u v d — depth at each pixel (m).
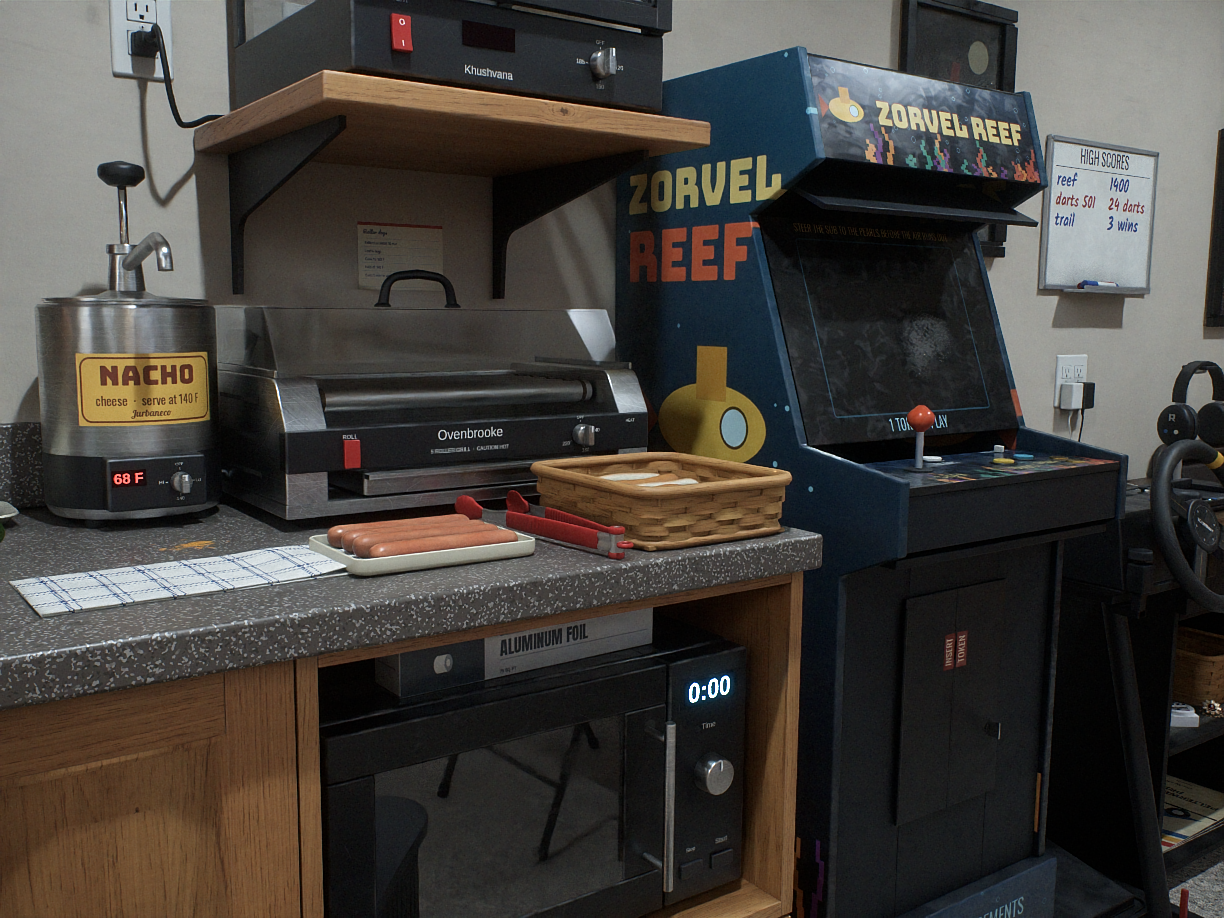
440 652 1.073
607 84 1.241
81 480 1.168
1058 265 2.409
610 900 1.164
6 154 1.256
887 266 1.601
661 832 1.195
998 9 2.176
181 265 1.377
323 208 1.472
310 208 1.462
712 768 1.197
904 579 1.468
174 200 1.364
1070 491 1.498
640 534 1.092
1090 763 2.271
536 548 1.102
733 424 1.521
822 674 1.415
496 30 1.154
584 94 1.225
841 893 1.465
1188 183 2.688
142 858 0.839
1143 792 1.904
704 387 1.565
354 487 1.223
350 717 1.007
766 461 1.472
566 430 1.345
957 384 1.627
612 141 1.256
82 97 1.294
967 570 1.543
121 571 0.980
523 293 1.661
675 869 1.212
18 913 0.799
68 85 1.284
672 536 1.095
